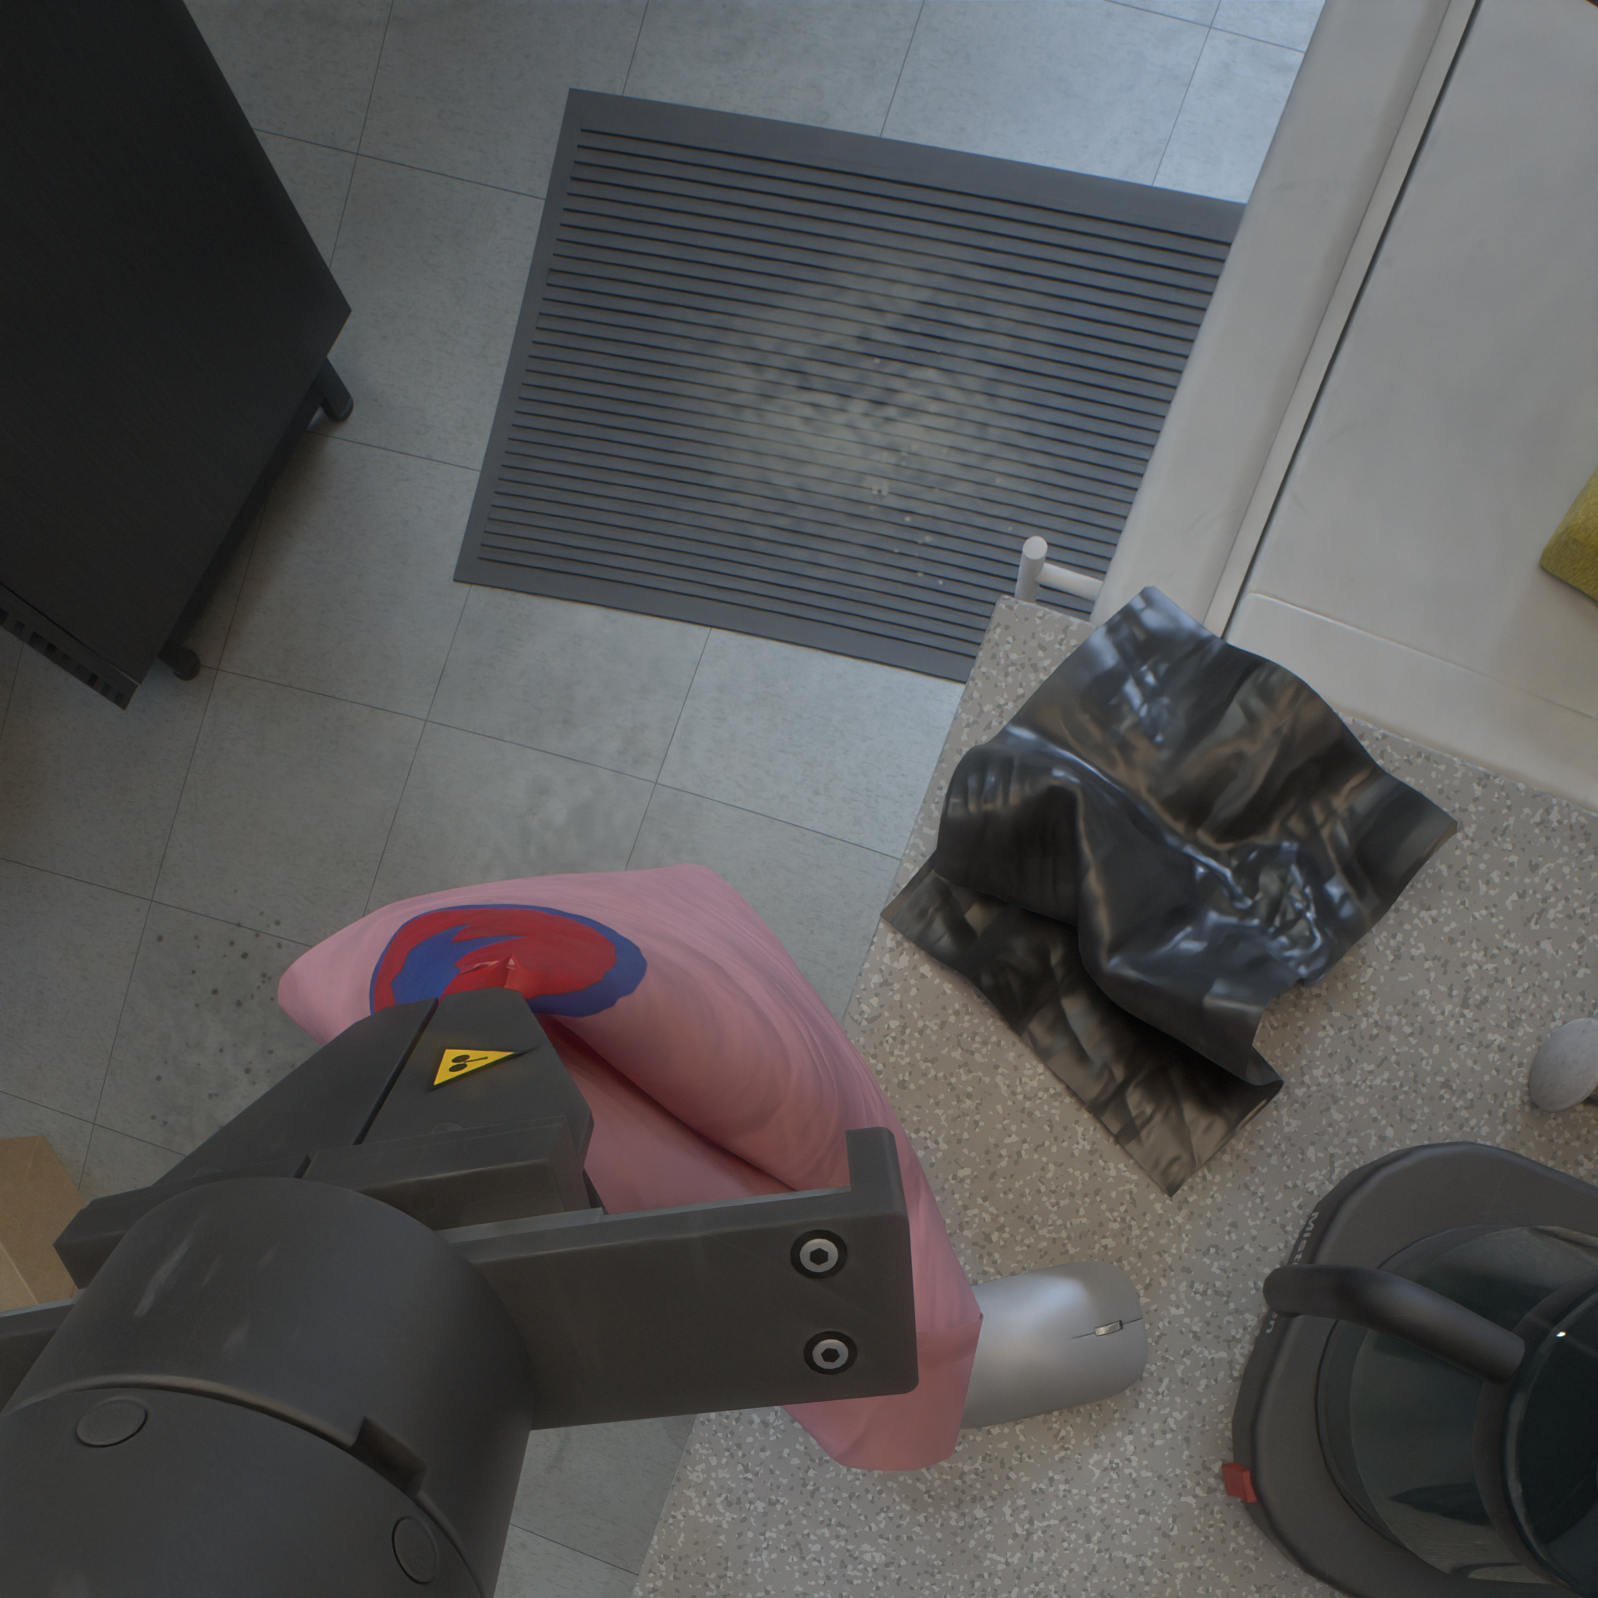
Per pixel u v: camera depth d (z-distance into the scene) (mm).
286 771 1365
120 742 1389
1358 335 447
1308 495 464
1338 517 464
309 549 1298
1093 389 1124
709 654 1258
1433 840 410
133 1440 96
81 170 851
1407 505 458
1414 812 412
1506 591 459
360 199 1197
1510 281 433
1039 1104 483
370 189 1193
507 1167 138
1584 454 443
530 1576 1548
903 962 479
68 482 1014
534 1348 144
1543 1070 433
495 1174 139
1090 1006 468
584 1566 1532
